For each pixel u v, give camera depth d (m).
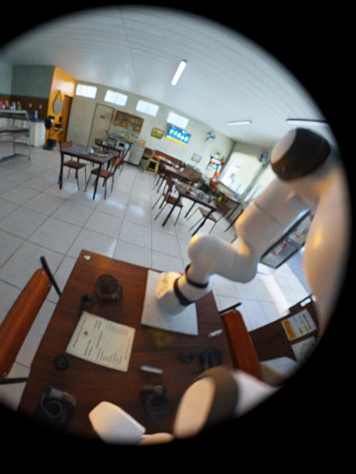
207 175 5.825
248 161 3.952
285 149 0.143
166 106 4.508
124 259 1.646
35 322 0.835
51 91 3.304
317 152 0.098
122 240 1.895
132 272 0.658
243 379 0.083
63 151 1.940
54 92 3.449
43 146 4.330
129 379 0.313
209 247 0.342
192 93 2.603
